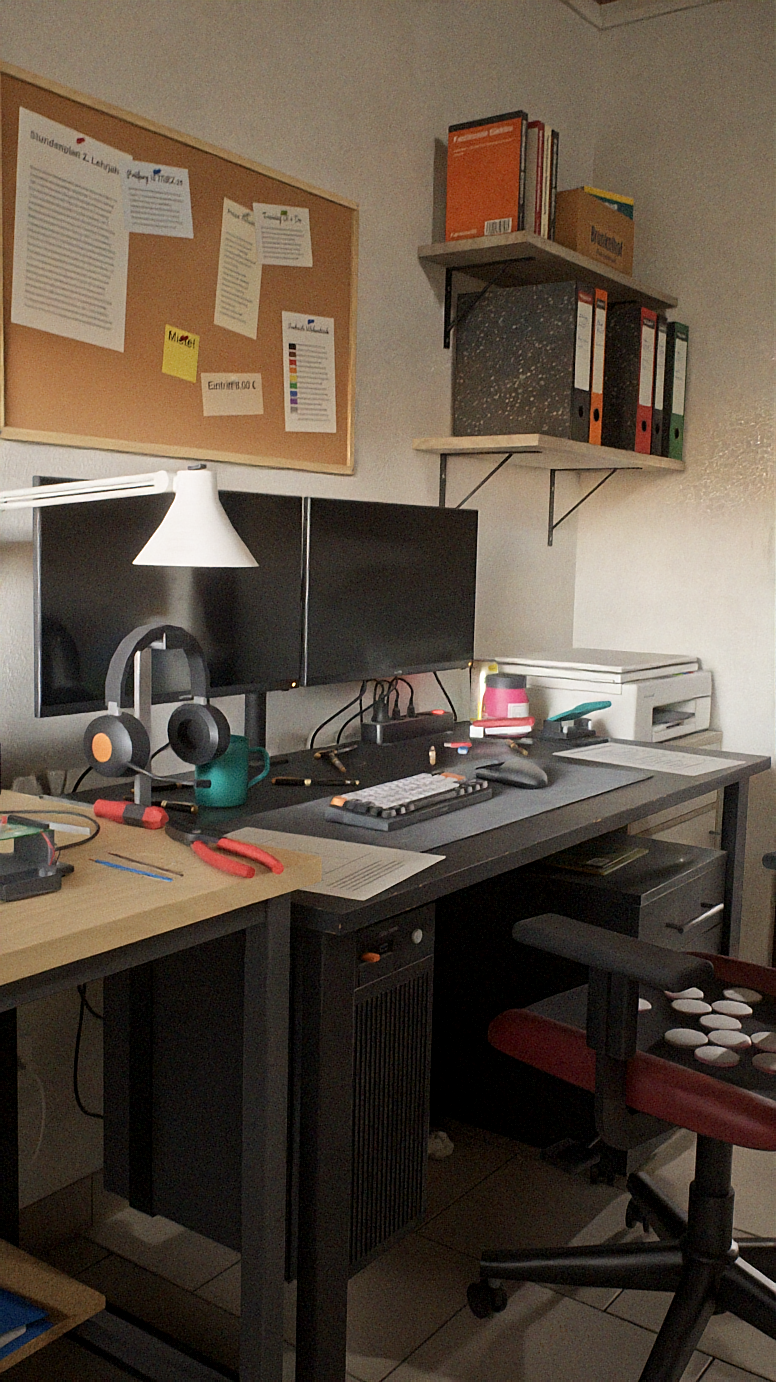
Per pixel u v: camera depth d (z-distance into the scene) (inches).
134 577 69.19
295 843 62.09
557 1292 74.13
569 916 83.85
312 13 87.13
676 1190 86.28
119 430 75.74
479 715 105.90
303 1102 53.76
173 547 53.52
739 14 113.07
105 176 73.10
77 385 72.83
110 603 67.93
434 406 103.75
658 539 121.70
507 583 116.17
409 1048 61.78
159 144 76.33
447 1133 93.84
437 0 99.06
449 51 101.02
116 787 75.85
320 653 83.35
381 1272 75.61
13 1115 69.42
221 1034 60.85
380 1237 61.20
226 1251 77.43
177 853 50.66
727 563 117.81
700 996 70.42
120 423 75.76
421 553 92.11
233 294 82.67
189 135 77.98
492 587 114.01
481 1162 89.53
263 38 83.36
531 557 119.46
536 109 112.92
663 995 71.01
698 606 119.84
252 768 83.04
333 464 92.64
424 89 98.69
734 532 117.17
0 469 69.36
